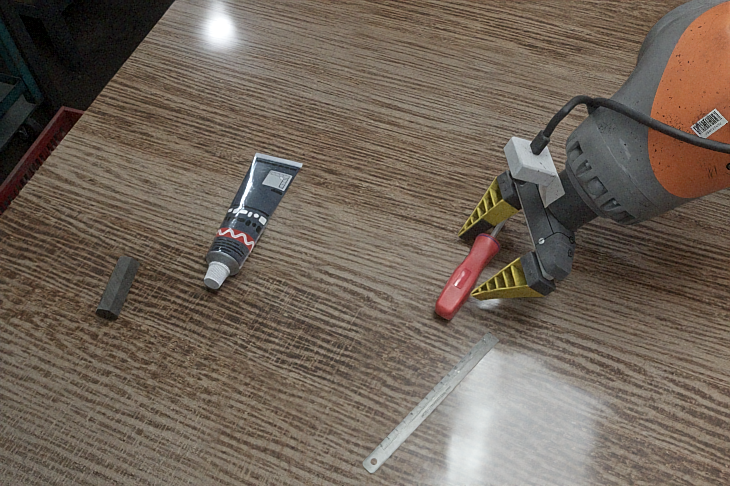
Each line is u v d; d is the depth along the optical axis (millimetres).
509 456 581
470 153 771
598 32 886
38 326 653
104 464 579
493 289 624
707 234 707
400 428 594
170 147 779
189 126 798
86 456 583
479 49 869
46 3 1818
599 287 673
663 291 670
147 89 833
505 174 668
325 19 904
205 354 635
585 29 889
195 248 702
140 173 758
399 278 680
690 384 616
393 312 659
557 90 827
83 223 720
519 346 638
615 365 627
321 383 619
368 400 609
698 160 504
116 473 575
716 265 686
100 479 572
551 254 584
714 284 674
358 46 874
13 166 1811
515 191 657
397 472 574
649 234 708
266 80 840
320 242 705
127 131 794
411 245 702
